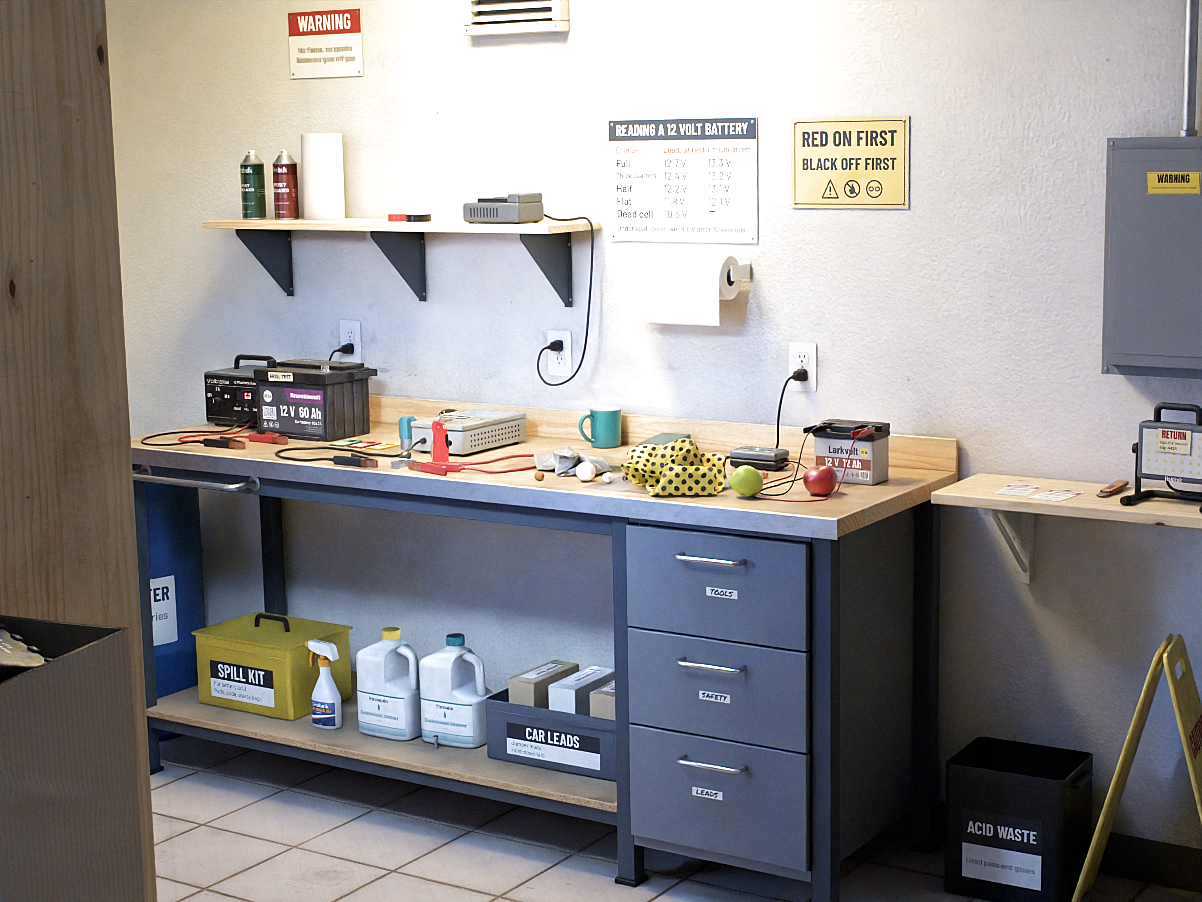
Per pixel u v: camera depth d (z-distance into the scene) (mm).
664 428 4841
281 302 5502
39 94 2167
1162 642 4247
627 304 4717
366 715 4902
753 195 4629
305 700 5079
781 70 4545
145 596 5145
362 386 5112
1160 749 4285
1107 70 4129
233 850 4643
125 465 2317
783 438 4662
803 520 3968
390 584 5434
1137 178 4027
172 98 5616
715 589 4124
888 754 4413
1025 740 4457
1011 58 4240
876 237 4476
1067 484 4254
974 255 4353
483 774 4599
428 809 4901
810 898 4291
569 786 4504
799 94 4529
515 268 5043
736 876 4427
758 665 4094
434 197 5152
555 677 4738
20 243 2155
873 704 4323
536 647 5186
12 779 1862
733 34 4600
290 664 5022
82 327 2245
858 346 4541
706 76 4656
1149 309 4053
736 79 4613
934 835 4561
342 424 5060
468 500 4488
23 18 2136
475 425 4775
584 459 4480
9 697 1855
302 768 5237
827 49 4474
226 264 5595
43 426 2202
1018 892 4216
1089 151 4176
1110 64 4124
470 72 5030
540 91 4921
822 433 4324
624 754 4339
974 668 4500
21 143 2146
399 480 4537
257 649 5069
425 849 4627
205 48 5518
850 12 4430
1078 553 4322
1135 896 4275
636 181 4800
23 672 1874
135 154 5730
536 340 5040
